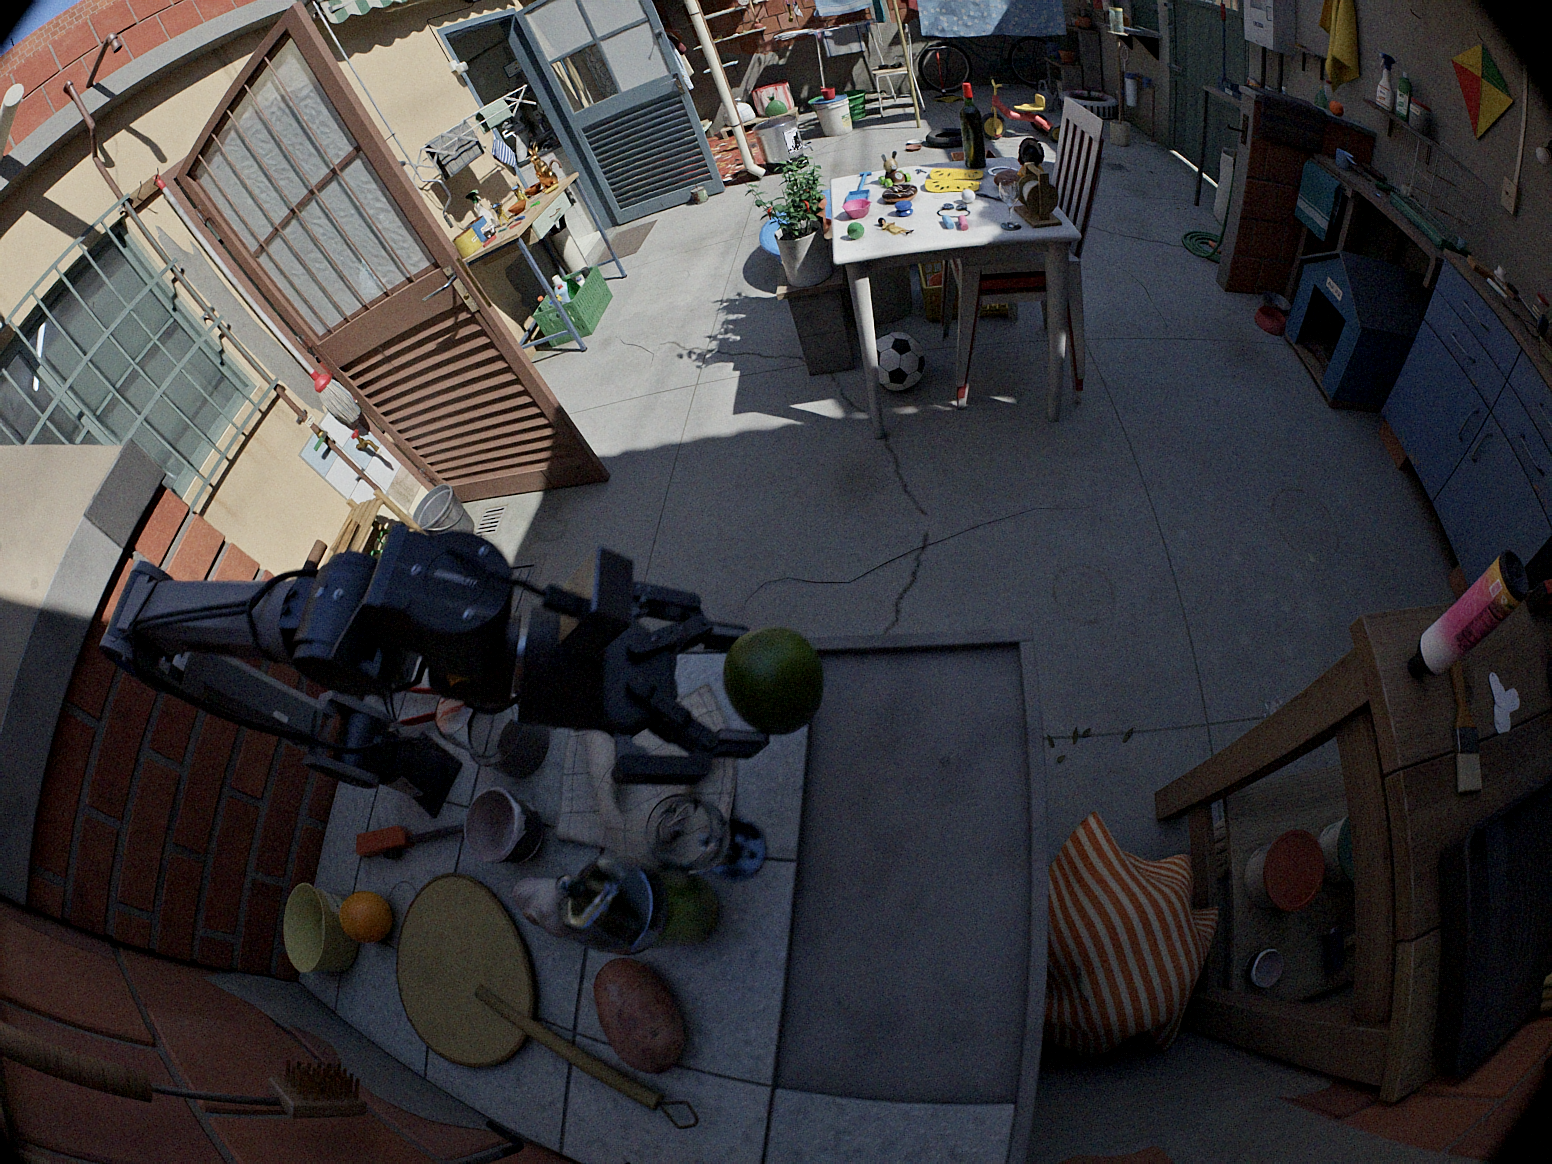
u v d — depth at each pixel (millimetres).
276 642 252
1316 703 484
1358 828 370
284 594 256
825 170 3502
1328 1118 173
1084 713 1224
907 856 431
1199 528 1341
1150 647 1239
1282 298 1606
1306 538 1183
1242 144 1217
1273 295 1640
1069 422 1680
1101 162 1053
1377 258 1102
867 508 1747
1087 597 1369
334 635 249
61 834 223
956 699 488
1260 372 1519
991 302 1501
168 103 666
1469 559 737
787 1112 330
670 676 355
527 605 1994
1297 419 1372
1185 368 1641
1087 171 1114
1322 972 534
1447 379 723
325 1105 219
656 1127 343
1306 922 608
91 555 310
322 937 520
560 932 430
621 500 2124
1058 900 747
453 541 253
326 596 256
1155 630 1255
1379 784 345
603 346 2873
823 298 1857
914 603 1530
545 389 1798
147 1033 171
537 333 3160
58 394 642
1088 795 1124
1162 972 547
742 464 2020
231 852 461
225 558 509
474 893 500
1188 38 1717
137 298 862
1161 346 1728
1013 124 3358
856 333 2247
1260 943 639
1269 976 576
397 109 1809
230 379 1311
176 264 998
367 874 558
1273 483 1308
